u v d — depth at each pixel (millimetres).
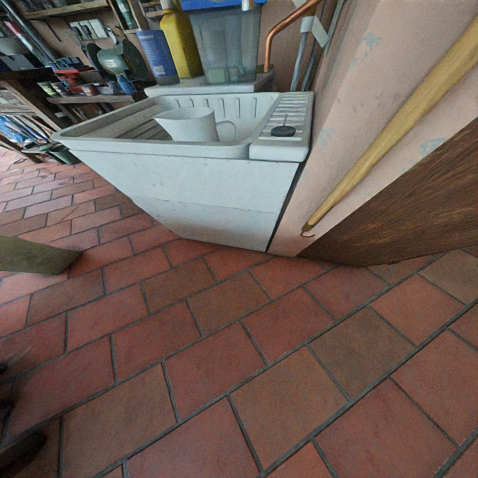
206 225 620
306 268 750
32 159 1643
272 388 500
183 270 783
